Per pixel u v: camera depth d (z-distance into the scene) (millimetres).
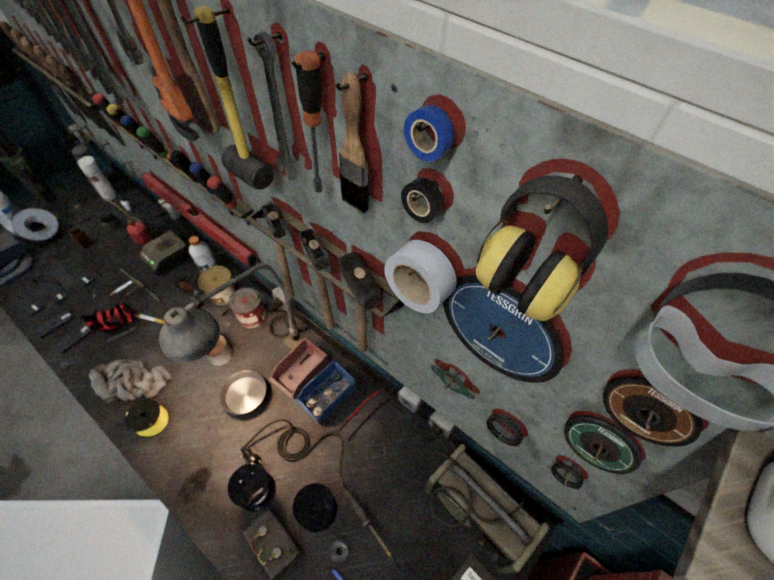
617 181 442
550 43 431
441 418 1259
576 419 749
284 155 771
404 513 1273
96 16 1016
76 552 1316
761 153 377
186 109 939
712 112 383
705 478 651
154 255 1715
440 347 952
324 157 768
